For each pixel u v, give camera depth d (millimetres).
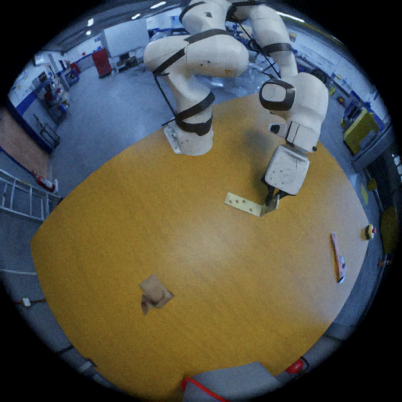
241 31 2795
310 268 325
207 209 418
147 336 259
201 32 139
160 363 204
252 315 287
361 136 1069
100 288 317
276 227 390
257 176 459
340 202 410
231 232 391
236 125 557
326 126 1763
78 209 420
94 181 463
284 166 269
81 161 1413
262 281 330
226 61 177
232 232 391
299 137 209
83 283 315
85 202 430
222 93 1874
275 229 388
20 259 353
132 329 266
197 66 203
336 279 280
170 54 180
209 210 417
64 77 2711
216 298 318
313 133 188
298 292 297
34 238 354
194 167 473
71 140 1615
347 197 418
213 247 376
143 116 1656
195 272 350
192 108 315
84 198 437
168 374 175
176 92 280
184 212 416
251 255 363
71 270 328
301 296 288
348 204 403
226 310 301
